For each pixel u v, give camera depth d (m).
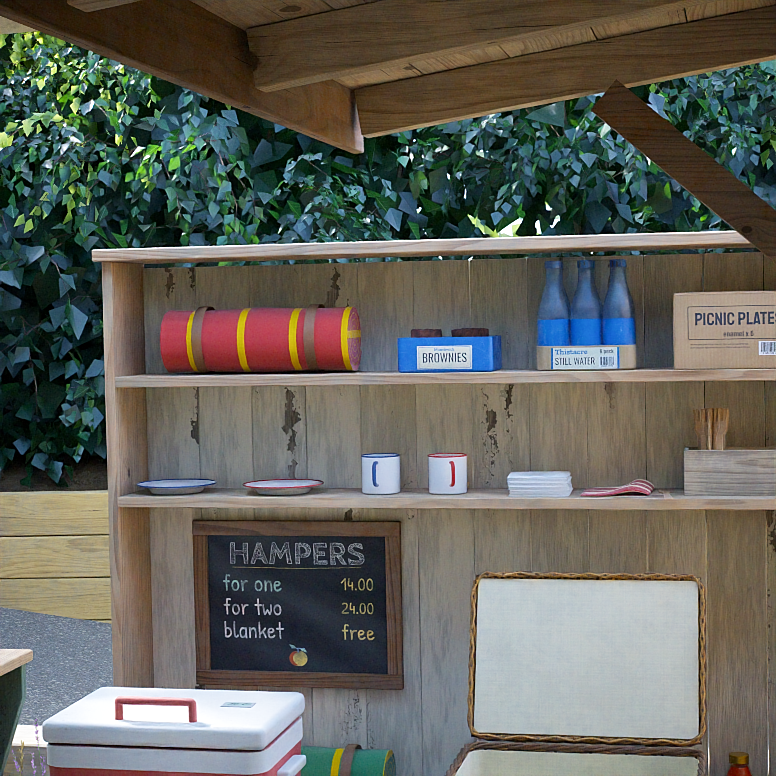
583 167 7.033
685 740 3.180
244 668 3.638
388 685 3.563
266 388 3.608
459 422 3.525
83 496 6.564
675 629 3.236
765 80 7.136
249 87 2.109
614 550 3.470
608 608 3.273
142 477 3.637
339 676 3.585
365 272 3.552
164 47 1.798
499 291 3.495
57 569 6.575
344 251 3.338
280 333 3.428
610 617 3.267
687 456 3.290
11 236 7.138
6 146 6.867
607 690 3.231
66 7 1.536
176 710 3.096
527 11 2.003
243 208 6.496
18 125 6.836
